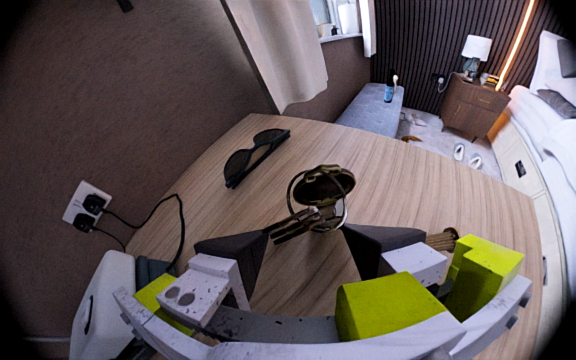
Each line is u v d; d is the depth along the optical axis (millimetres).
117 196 183
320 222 53
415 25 497
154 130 220
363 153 148
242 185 184
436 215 74
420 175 102
